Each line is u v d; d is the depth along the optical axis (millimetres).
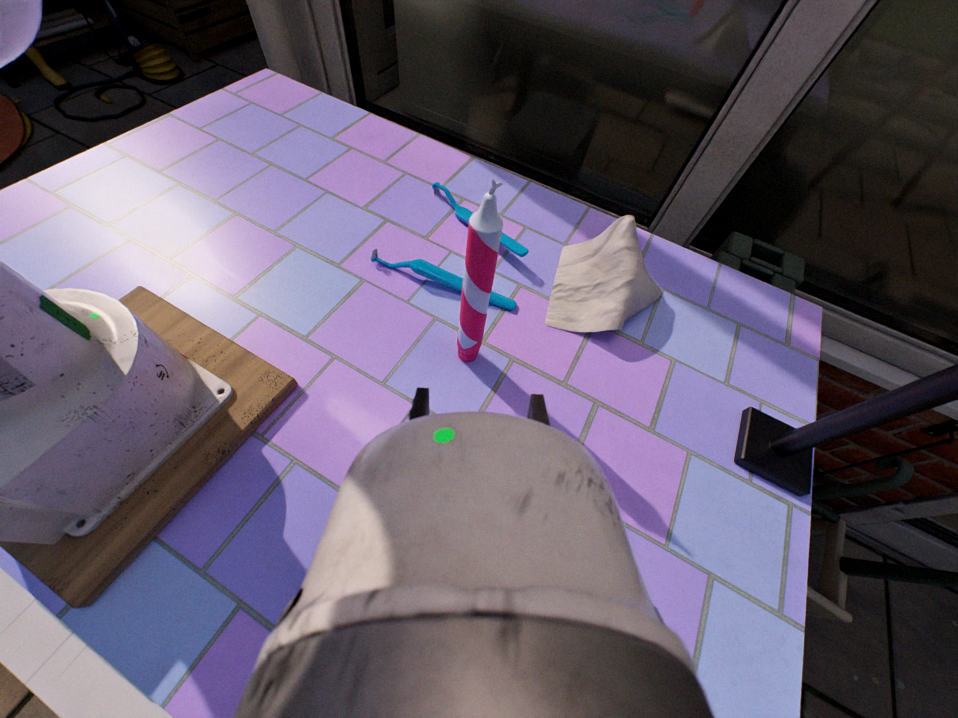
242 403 303
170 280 373
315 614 51
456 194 485
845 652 1000
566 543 69
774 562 295
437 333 373
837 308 717
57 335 208
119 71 2049
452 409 333
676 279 446
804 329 426
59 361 210
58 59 2048
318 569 71
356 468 92
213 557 259
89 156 452
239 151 485
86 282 362
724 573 287
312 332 359
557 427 335
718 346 401
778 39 490
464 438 87
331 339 357
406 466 83
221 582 253
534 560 64
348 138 524
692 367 383
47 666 226
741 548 298
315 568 72
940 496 914
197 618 242
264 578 256
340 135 525
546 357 371
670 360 385
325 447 305
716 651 261
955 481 829
